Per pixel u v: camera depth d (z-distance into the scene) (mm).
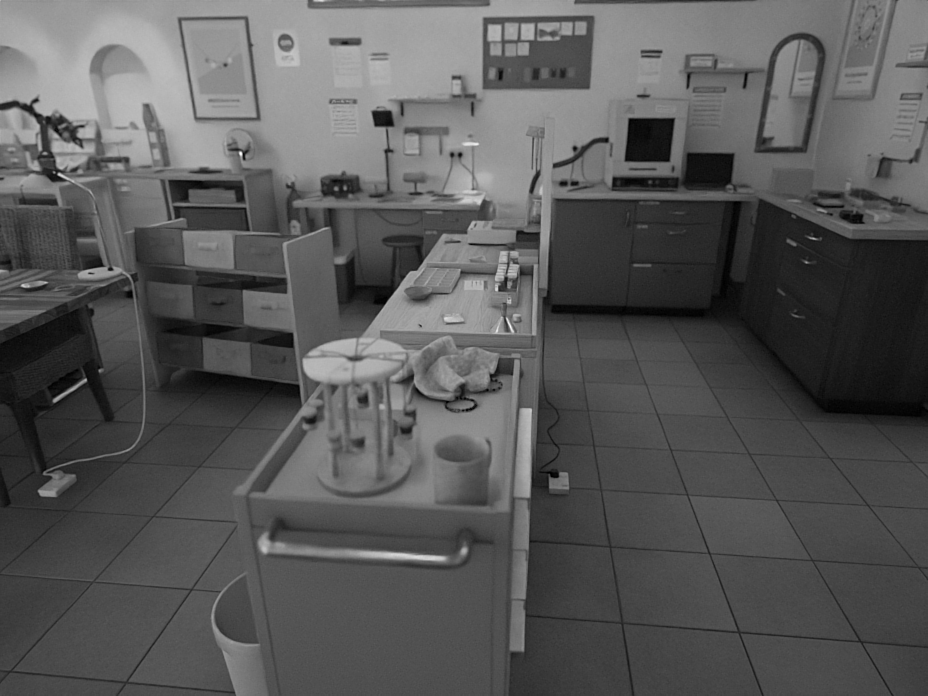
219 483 2435
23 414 2389
